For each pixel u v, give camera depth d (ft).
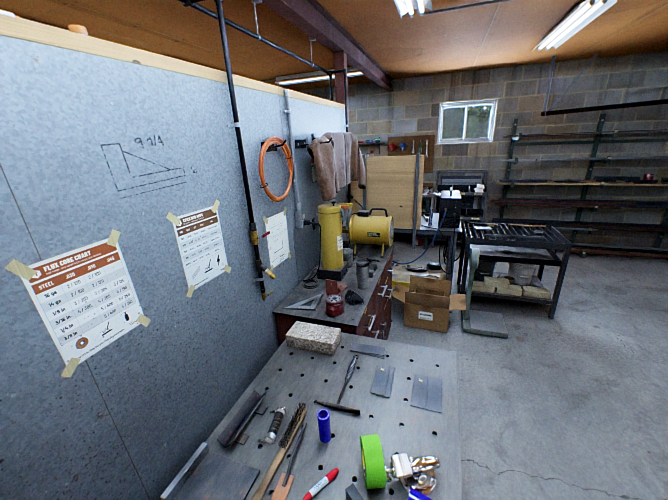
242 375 4.580
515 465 5.335
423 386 3.528
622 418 6.059
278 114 5.005
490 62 12.342
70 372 2.343
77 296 2.356
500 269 12.952
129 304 2.776
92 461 2.547
